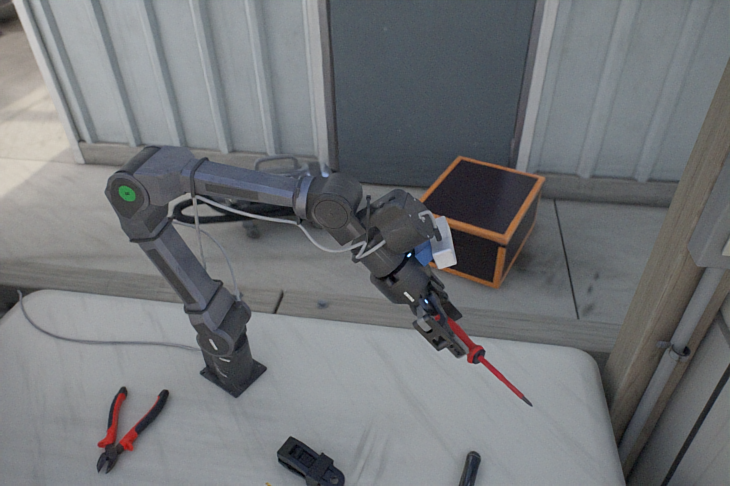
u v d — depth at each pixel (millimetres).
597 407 898
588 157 2381
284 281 2092
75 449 840
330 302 1780
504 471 803
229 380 919
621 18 2027
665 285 793
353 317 1723
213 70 2426
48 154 2959
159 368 970
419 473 802
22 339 1032
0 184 2708
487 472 802
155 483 793
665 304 811
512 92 2261
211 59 2396
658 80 2158
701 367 852
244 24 2293
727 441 760
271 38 2312
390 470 806
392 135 2474
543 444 839
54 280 1886
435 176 2569
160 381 946
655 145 2298
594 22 2066
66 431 866
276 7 2228
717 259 695
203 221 2175
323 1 2156
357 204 673
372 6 2141
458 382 938
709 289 747
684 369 887
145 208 730
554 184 2488
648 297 851
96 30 2393
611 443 860
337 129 2502
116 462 815
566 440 845
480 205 2068
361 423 873
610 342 1626
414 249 712
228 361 888
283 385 936
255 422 876
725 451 762
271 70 2401
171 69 2478
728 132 650
